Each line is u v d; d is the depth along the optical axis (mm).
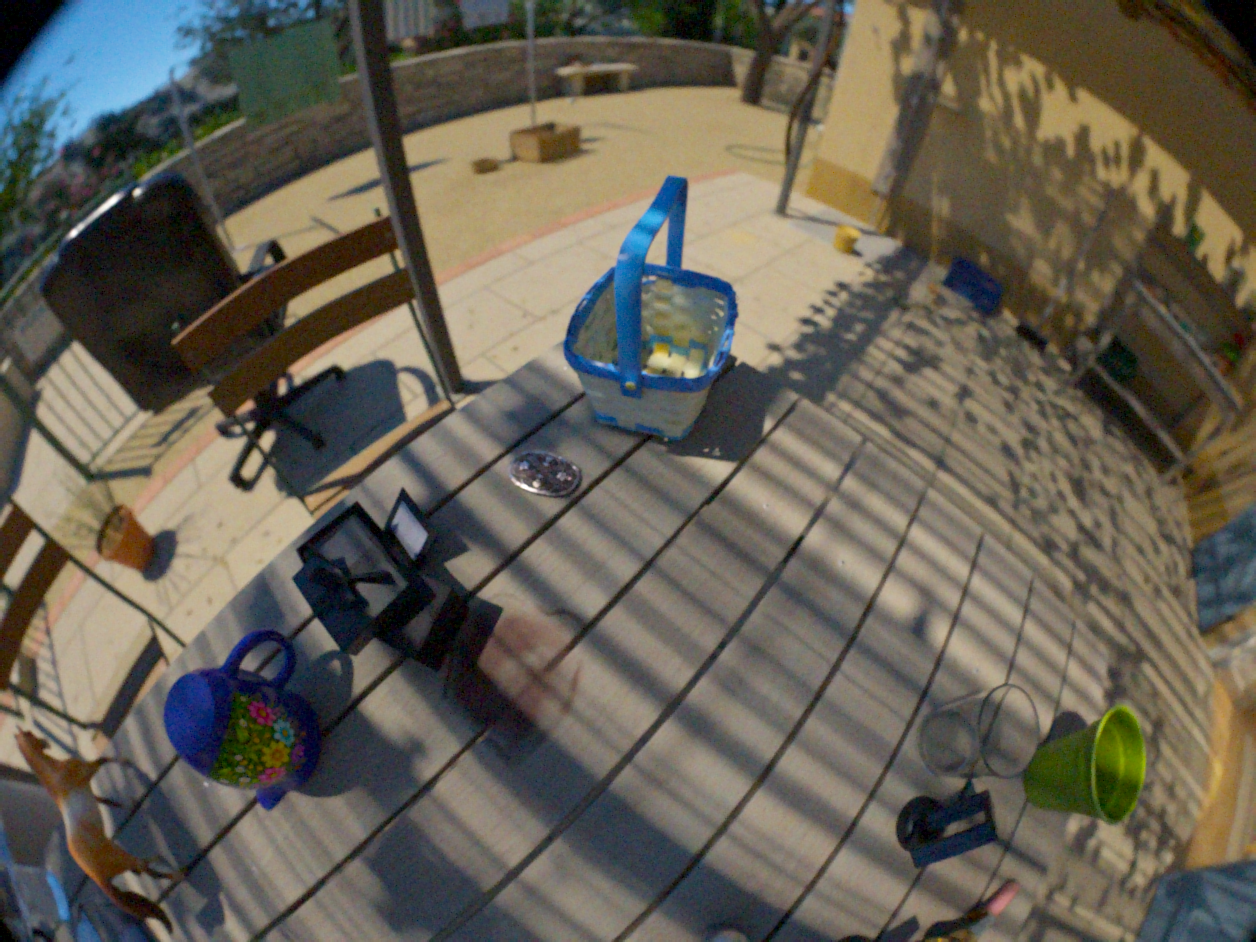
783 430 503
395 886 237
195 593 1007
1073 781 221
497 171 2794
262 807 246
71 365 1659
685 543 418
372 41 503
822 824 288
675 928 241
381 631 300
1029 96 1234
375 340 1641
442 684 333
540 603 378
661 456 470
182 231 523
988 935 204
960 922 220
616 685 346
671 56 5715
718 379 557
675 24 7148
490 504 426
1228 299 841
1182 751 775
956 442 1555
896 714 338
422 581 324
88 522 1049
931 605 396
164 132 39737
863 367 1737
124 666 483
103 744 380
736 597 393
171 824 204
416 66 3329
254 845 225
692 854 276
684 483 454
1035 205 1719
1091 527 1393
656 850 277
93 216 317
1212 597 1053
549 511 426
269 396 1255
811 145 4148
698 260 2087
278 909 197
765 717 337
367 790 277
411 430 828
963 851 206
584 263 1998
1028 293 2142
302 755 264
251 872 209
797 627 380
